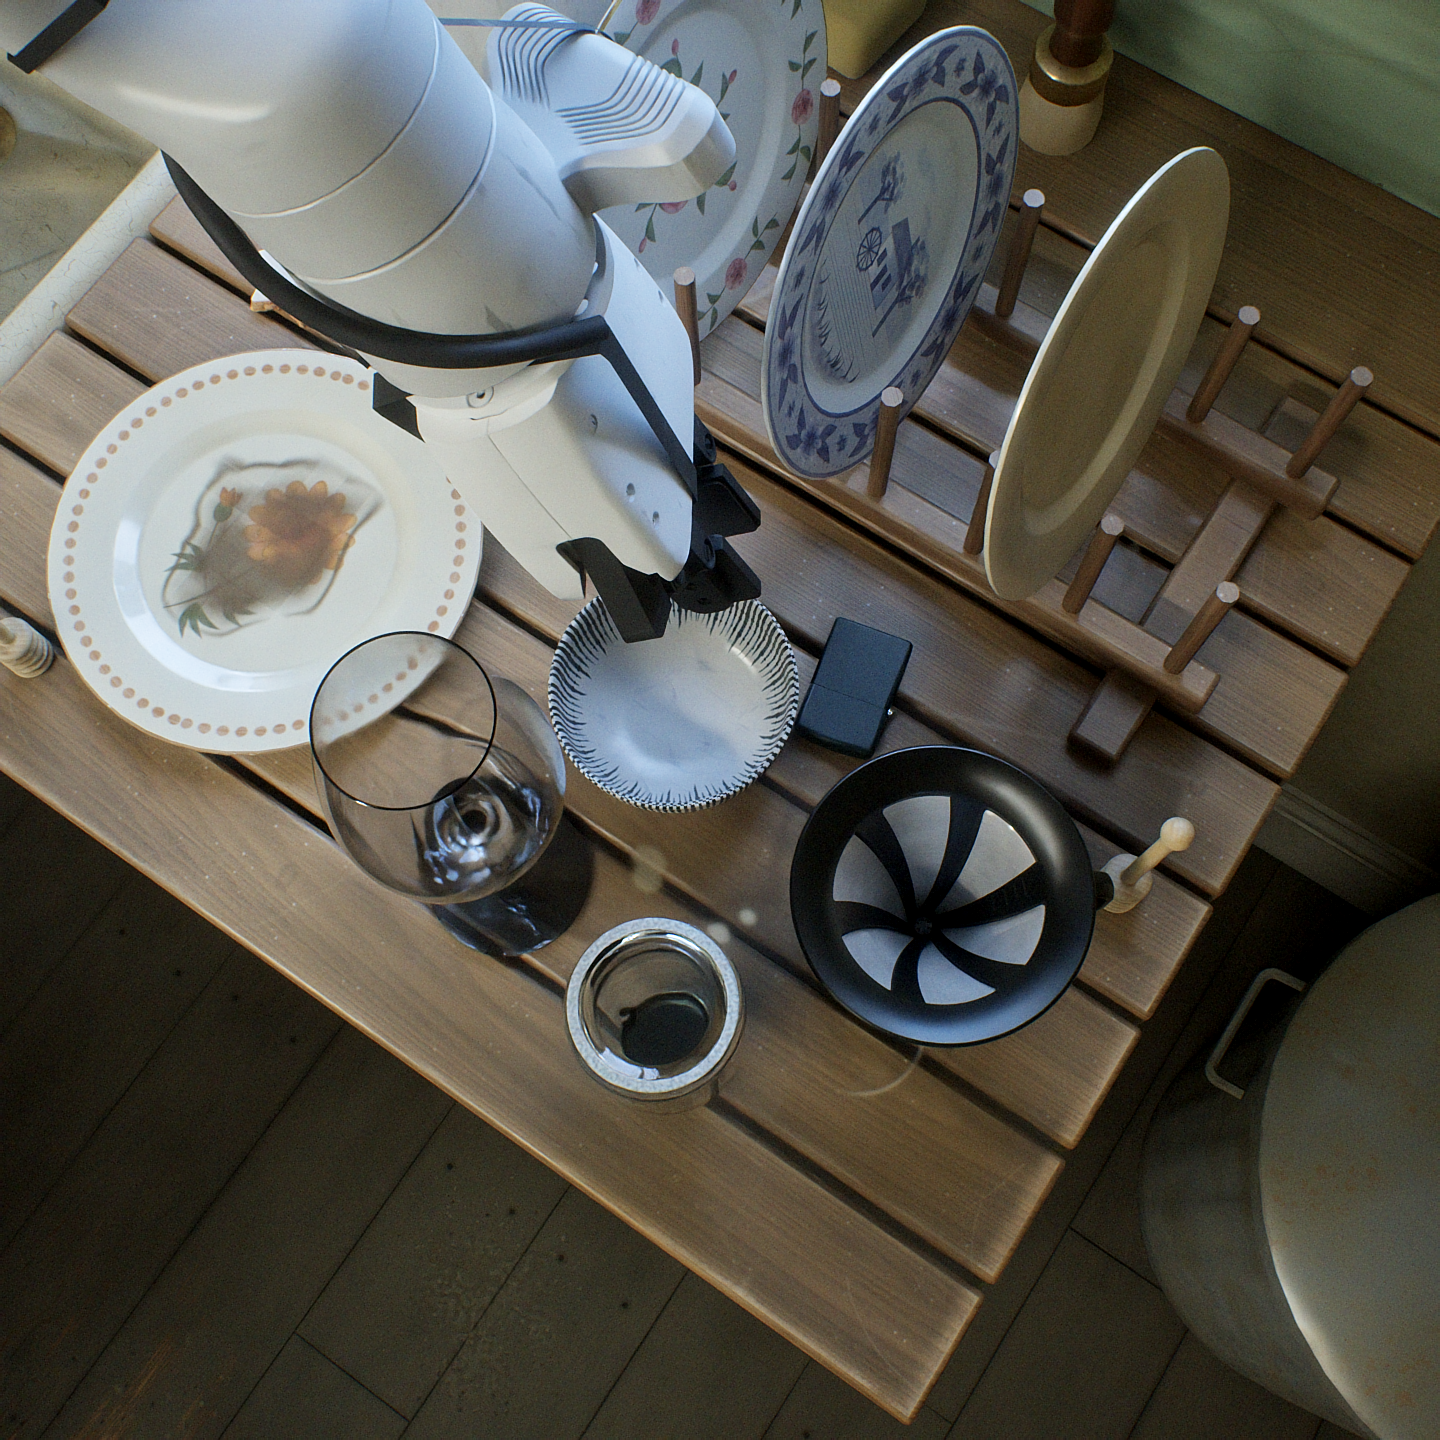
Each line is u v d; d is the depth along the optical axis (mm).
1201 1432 1464
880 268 678
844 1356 646
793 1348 1493
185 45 362
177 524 757
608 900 705
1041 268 799
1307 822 1510
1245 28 774
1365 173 805
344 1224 1535
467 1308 1510
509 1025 690
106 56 361
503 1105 680
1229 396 775
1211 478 762
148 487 760
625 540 496
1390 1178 1022
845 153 595
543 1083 681
